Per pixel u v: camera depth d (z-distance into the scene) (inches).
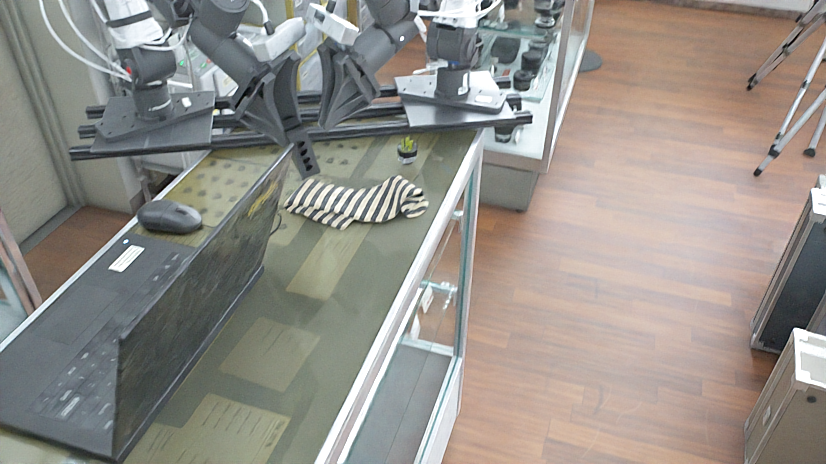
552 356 80.80
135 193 101.01
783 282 75.24
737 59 145.75
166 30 98.81
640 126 123.16
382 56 39.78
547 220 101.28
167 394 30.79
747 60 145.41
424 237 40.67
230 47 38.10
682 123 124.17
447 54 47.99
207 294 29.65
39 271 91.40
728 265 93.84
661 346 82.21
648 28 158.41
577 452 70.74
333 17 36.85
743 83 136.96
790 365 62.47
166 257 37.87
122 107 50.27
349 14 128.44
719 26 159.79
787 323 78.15
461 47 47.37
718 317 86.09
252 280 36.67
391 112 51.64
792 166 113.42
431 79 54.36
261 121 39.91
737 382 78.08
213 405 31.10
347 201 42.49
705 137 120.41
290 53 38.92
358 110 41.05
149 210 40.02
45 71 89.54
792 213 103.28
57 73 89.08
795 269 73.85
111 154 46.65
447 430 66.24
